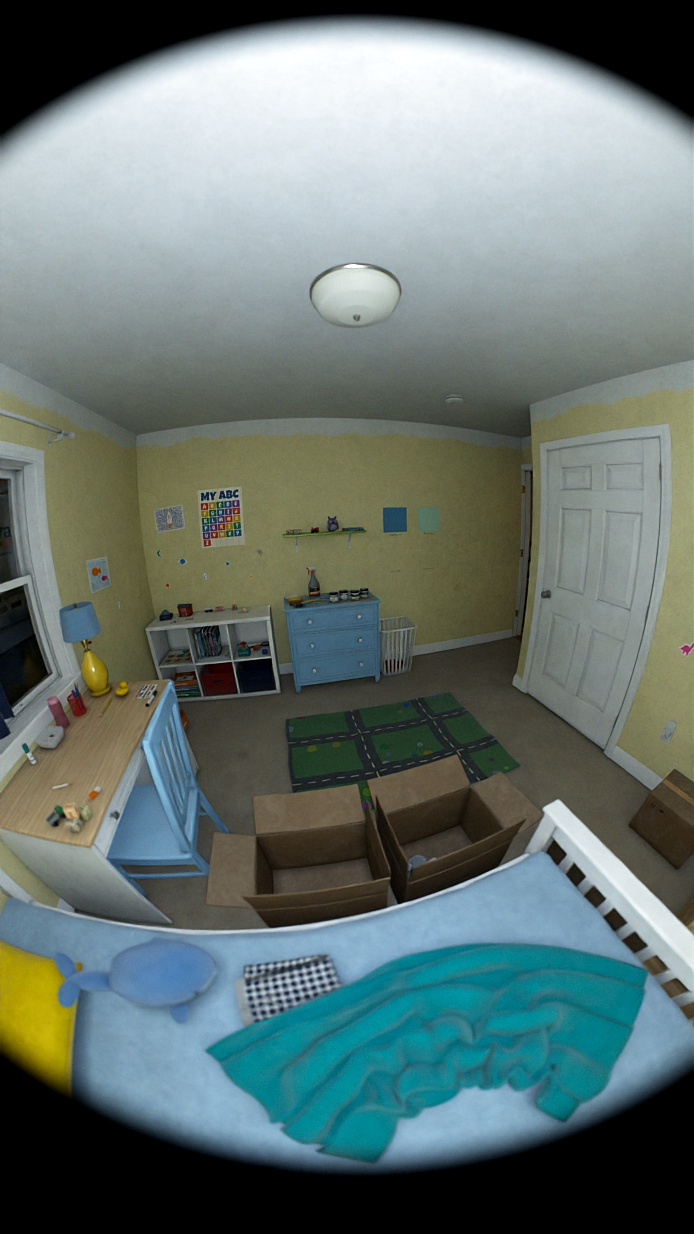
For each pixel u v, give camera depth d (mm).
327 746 2003
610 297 600
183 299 725
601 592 1676
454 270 688
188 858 803
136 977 245
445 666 3072
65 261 316
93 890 588
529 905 545
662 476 1123
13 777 642
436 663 3148
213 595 2700
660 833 817
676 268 308
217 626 2656
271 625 2601
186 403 1762
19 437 822
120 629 1914
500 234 475
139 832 855
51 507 1154
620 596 1528
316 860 1115
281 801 1120
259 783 1656
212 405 1903
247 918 829
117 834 814
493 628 3568
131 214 277
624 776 1349
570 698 1955
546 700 2208
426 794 1193
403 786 1216
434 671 2988
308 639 2580
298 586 2878
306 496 2693
